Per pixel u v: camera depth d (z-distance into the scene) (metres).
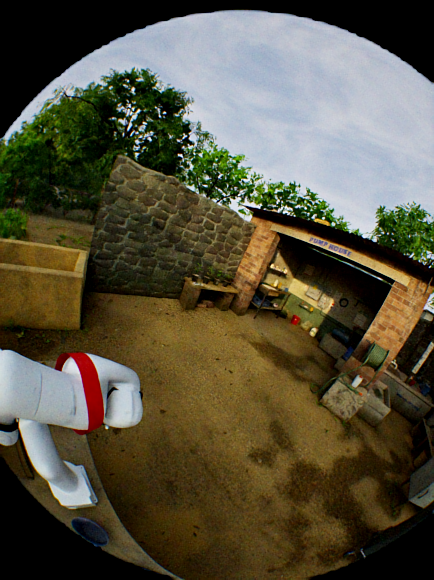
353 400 1.982
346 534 0.513
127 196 2.059
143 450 0.939
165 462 0.932
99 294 2.387
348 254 2.600
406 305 1.978
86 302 2.067
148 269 2.844
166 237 2.786
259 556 0.393
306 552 0.403
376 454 1.508
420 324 3.254
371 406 2.141
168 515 0.578
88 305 2.039
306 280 5.546
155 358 1.874
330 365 3.677
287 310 5.934
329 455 1.429
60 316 1.384
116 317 2.156
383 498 0.839
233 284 4.349
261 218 3.906
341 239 2.698
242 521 0.673
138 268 2.716
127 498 0.567
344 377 2.351
